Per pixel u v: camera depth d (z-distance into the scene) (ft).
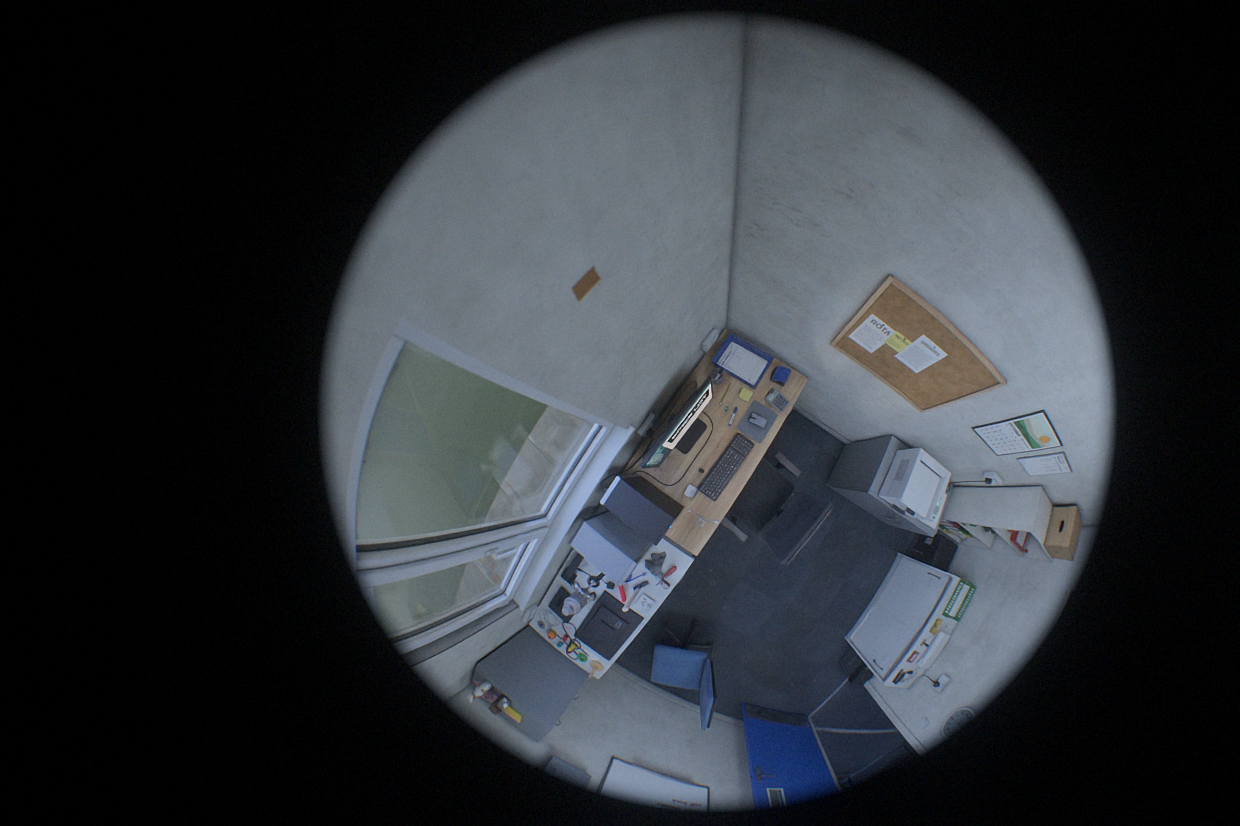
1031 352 1.381
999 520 2.866
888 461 4.823
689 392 5.138
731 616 6.016
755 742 3.255
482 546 1.976
